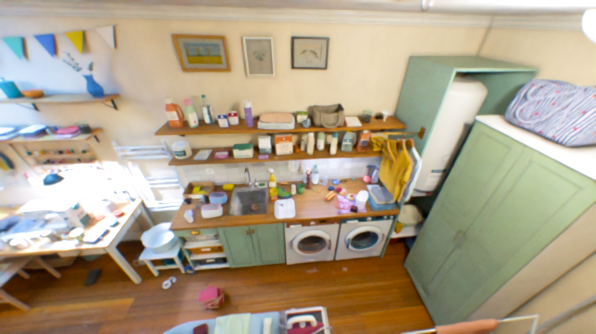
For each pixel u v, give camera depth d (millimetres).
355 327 2150
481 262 1591
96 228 2103
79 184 2342
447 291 1950
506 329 1878
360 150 2262
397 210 2266
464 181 1708
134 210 2383
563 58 1415
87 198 2459
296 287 2458
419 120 1866
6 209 2337
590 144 1219
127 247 2832
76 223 2087
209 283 2473
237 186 2529
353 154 2229
